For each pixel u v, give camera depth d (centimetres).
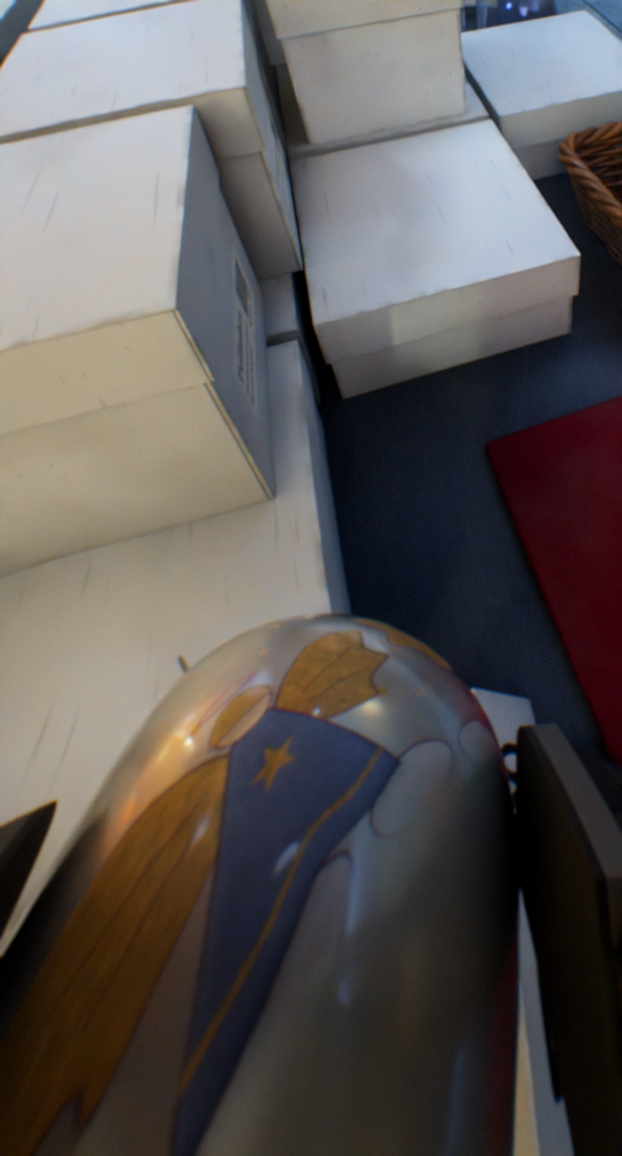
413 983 8.6
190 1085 8.0
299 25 36.4
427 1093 8.5
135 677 18.9
